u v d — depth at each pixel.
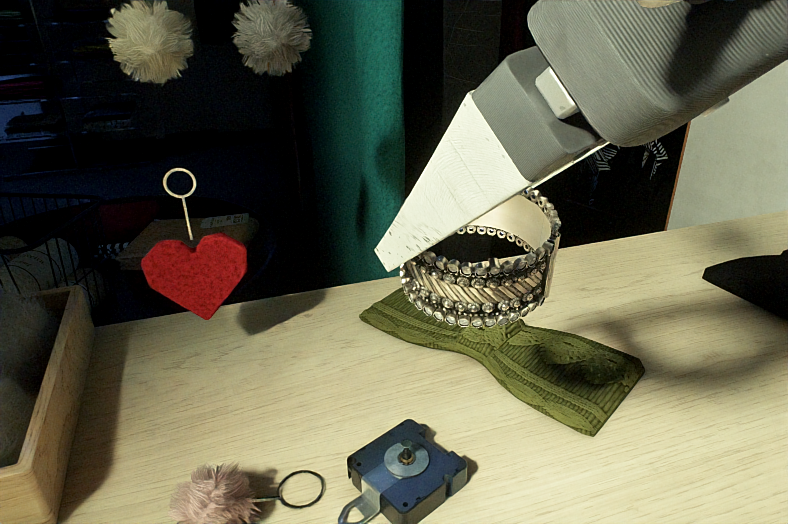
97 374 0.461
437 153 0.150
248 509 0.325
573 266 0.611
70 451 0.383
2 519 0.317
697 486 0.353
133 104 4.007
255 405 0.425
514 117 0.117
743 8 0.104
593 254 0.635
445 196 0.159
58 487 0.348
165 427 0.406
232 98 4.544
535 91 0.115
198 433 0.401
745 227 0.692
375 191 0.614
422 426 0.403
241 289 0.937
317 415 0.415
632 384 0.431
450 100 0.632
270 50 0.363
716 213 1.243
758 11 0.104
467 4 0.570
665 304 0.540
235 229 1.042
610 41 0.100
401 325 0.495
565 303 0.545
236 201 3.264
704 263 0.612
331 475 0.366
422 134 0.754
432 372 0.456
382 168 0.590
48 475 0.335
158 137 4.495
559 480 0.359
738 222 0.706
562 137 0.114
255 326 0.519
